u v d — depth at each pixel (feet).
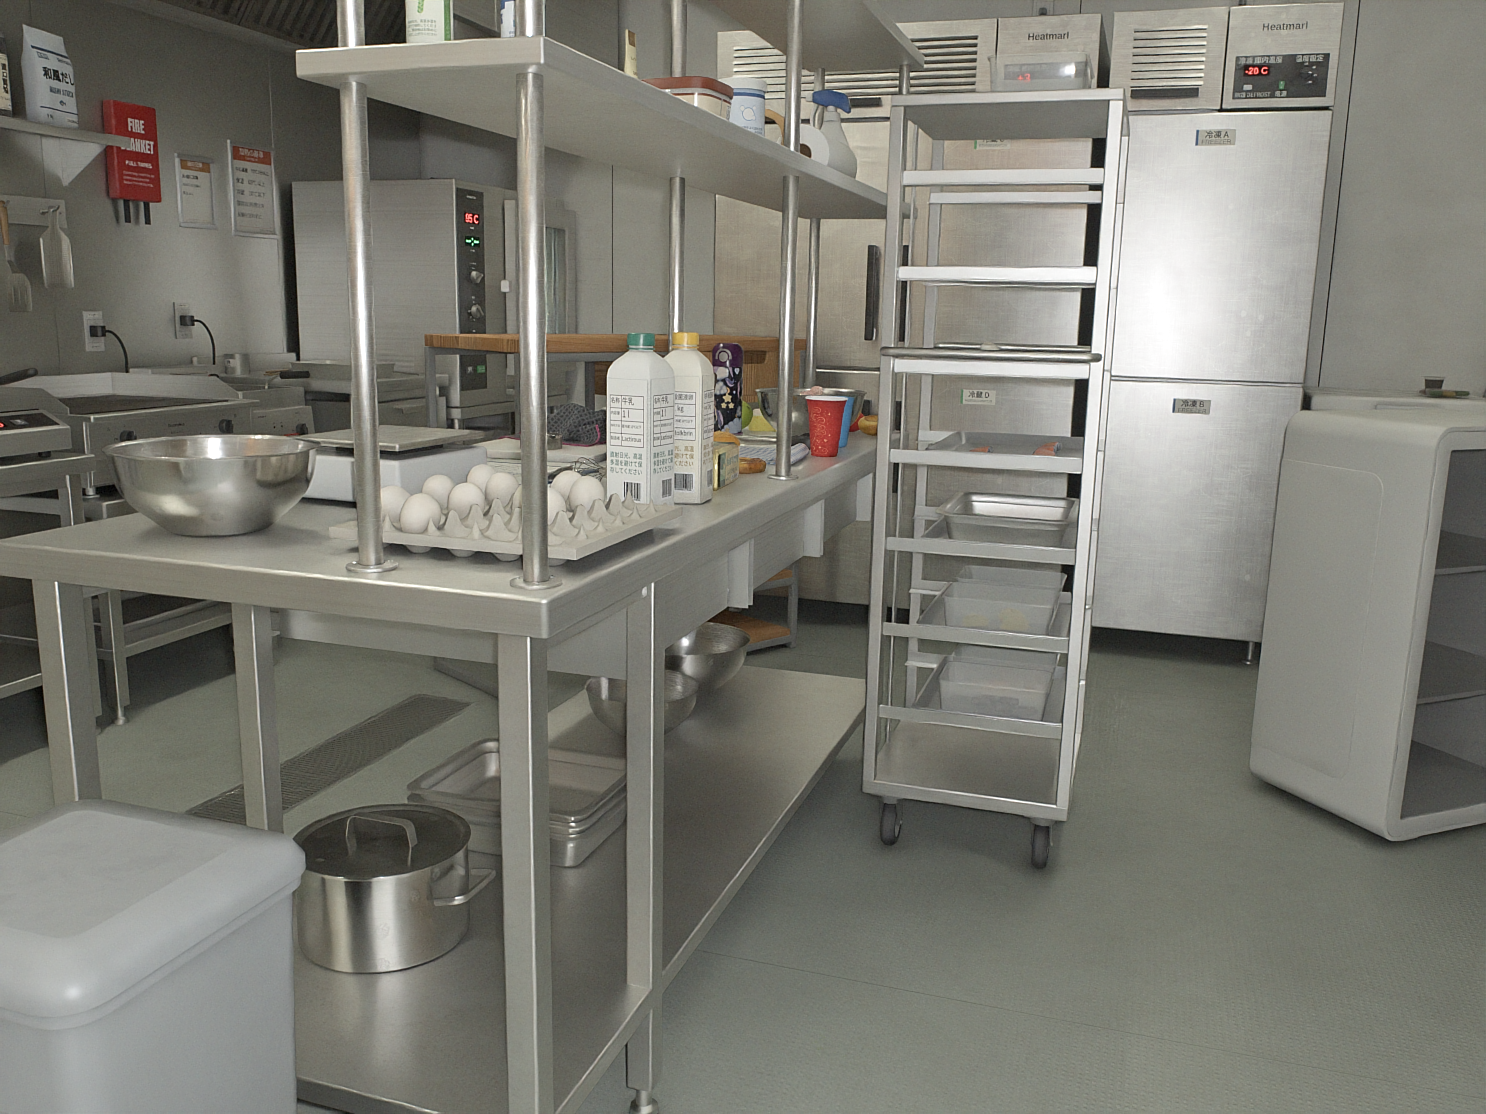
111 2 11.944
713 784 7.433
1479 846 8.289
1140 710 11.060
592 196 16.447
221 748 9.652
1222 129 11.485
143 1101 3.359
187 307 13.230
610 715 7.995
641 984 5.192
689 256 16.167
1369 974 6.632
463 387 14.353
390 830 5.607
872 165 12.589
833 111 8.352
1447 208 13.289
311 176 15.010
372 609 3.946
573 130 4.741
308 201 14.503
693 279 16.208
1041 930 7.059
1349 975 6.619
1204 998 6.375
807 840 8.207
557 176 16.554
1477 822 8.548
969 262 12.459
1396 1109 5.485
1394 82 13.228
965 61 12.108
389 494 4.489
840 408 7.431
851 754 9.821
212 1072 3.622
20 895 3.454
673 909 5.873
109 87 12.016
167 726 10.120
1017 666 8.842
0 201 10.771
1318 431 8.504
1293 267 11.512
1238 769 9.649
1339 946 6.928
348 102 3.774
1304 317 11.561
